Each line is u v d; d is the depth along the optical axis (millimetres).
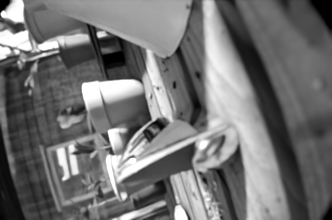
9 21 259
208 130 89
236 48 71
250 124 74
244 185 91
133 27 113
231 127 86
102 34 569
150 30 112
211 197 139
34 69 416
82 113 307
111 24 115
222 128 88
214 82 92
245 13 58
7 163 429
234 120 85
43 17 266
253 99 69
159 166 86
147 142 93
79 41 393
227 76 80
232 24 73
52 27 285
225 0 75
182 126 96
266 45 55
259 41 57
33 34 275
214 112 101
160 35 114
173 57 136
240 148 86
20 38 328
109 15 106
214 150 84
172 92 163
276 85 56
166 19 100
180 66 131
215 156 85
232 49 72
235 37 72
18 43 329
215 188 129
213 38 81
